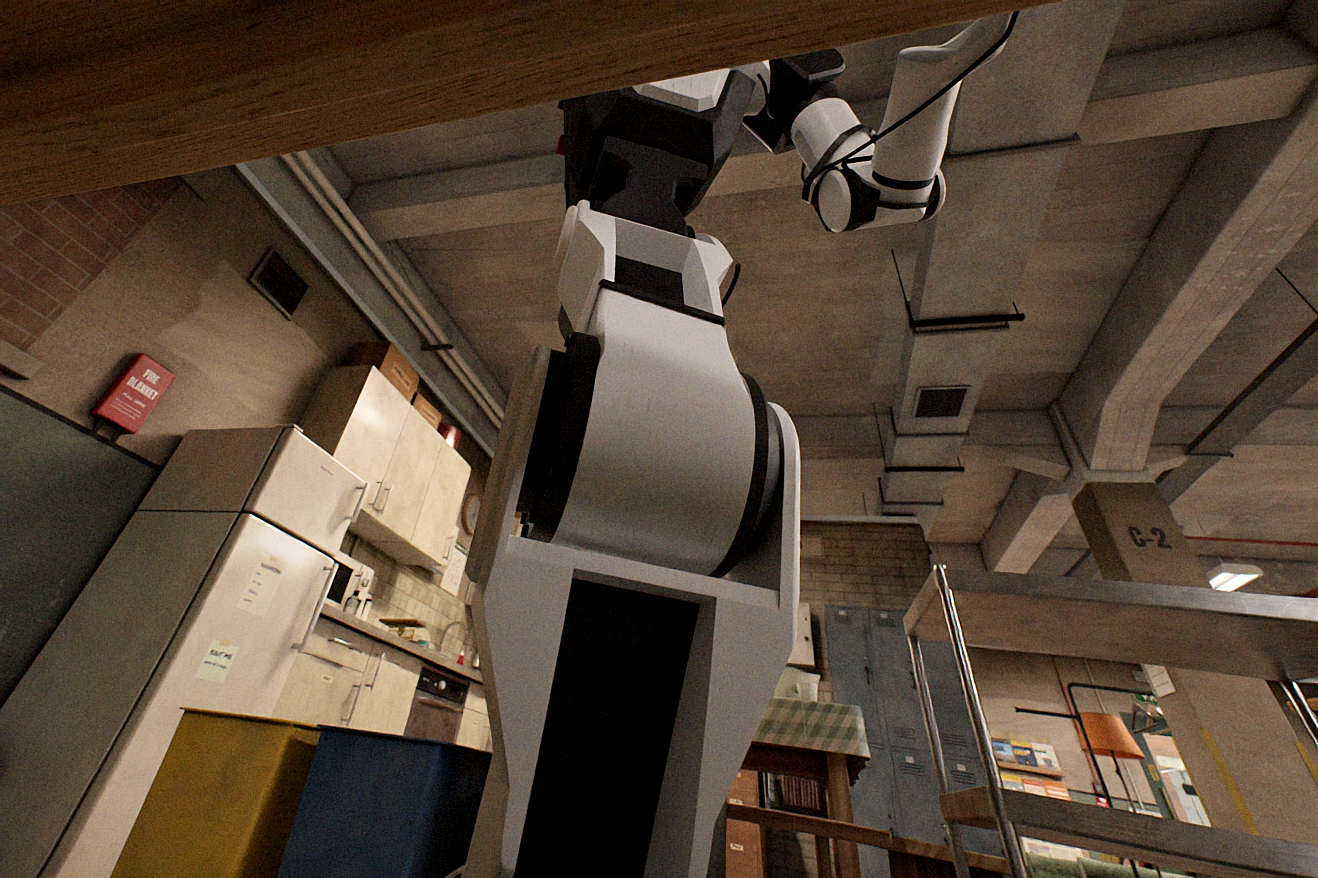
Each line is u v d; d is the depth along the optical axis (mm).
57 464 2226
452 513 4128
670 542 352
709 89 736
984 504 6340
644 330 423
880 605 4969
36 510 2159
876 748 4062
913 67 602
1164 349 3623
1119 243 3525
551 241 4114
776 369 4932
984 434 4885
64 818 1735
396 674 3053
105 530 2357
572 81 341
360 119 380
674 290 581
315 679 2554
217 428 2840
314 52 253
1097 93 2610
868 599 5021
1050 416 4835
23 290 2169
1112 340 3928
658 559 363
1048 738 7392
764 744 2966
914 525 5287
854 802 3924
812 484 6490
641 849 333
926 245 3056
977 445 4849
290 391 3277
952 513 6608
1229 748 3368
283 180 3355
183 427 2682
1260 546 6217
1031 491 5460
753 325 4533
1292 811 3183
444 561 3984
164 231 2675
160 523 2353
